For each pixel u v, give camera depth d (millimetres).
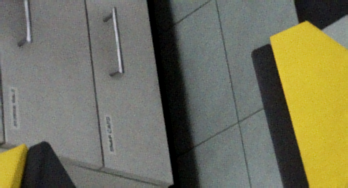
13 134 1730
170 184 1969
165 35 2259
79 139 1839
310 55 76
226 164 2022
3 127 1728
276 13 2023
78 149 1825
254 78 2023
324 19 1918
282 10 2013
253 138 1985
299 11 1973
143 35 2110
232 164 2010
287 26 1992
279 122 71
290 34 82
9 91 1767
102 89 1944
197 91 2137
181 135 2140
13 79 1788
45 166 83
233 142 2022
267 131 1963
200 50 2161
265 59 81
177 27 2235
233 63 2078
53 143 1788
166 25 2265
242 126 2015
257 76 79
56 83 1861
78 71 1918
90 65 1950
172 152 2135
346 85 69
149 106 2021
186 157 2112
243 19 2088
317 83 71
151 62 2089
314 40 78
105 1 2070
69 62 1911
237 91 2049
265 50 82
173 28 2245
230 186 1999
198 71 2150
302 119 67
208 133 2081
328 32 1911
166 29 2261
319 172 60
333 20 1906
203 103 2114
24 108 1775
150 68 2077
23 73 1812
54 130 1804
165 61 2237
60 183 85
